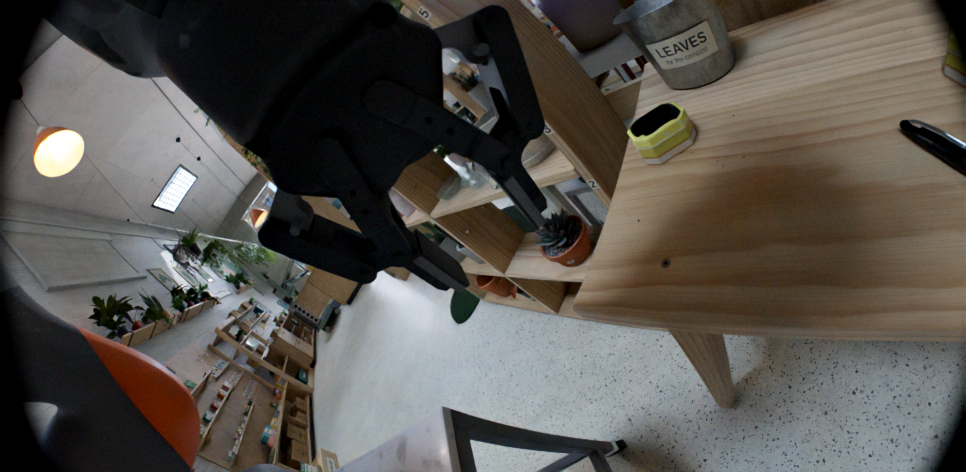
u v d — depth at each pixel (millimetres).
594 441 543
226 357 2543
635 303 170
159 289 2253
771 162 131
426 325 2001
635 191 233
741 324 105
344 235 127
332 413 2260
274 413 2289
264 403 2423
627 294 179
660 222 192
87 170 1152
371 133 91
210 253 3028
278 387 2833
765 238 116
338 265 113
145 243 2638
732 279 123
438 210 833
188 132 3239
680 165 206
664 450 522
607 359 879
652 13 189
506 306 1493
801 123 116
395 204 1080
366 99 76
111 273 1381
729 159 165
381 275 3959
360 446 1535
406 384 1676
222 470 1035
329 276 4288
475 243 969
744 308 108
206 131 3850
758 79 168
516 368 1156
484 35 83
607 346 915
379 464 339
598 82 896
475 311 1670
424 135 93
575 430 768
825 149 94
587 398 828
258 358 2857
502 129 117
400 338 2183
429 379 1541
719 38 183
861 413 179
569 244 763
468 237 956
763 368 454
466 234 952
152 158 2516
